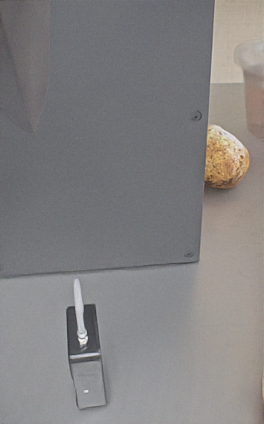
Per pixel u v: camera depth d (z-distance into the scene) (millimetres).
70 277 262
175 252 262
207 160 319
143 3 185
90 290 253
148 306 241
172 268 265
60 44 192
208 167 319
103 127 215
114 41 193
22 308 243
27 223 243
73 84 202
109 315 237
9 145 217
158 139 221
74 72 199
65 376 206
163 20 189
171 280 257
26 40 53
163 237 255
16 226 244
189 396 195
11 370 210
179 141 222
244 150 324
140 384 201
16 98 56
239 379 201
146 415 188
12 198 234
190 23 191
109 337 224
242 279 255
